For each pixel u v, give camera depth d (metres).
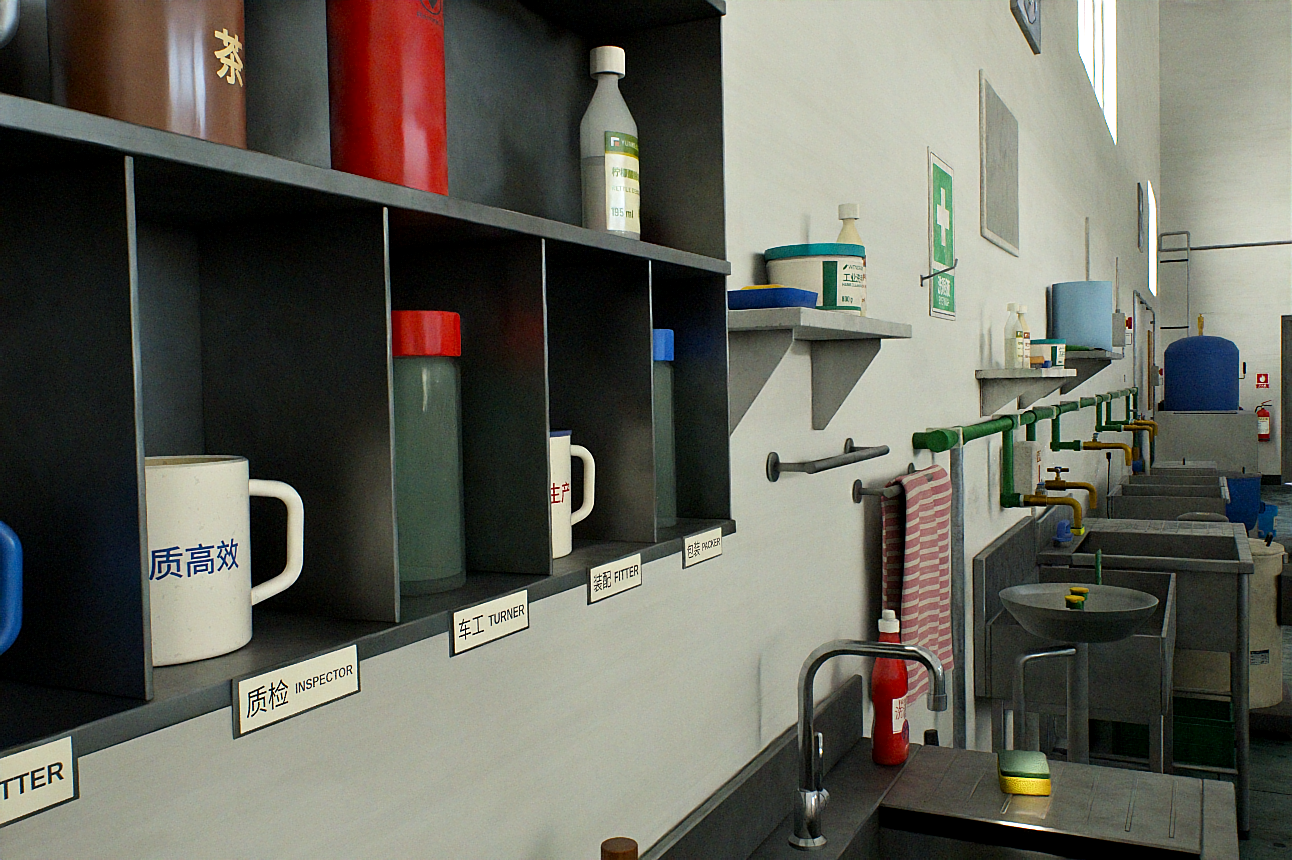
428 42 0.649
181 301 0.621
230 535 0.519
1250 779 3.932
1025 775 1.540
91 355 0.448
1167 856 1.364
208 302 0.629
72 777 0.407
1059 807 1.495
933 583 1.986
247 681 0.482
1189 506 5.078
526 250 0.714
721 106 0.974
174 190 0.514
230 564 0.519
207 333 0.631
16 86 0.535
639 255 0.821
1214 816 1.453
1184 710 4.315
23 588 0.474
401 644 0.577
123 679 0.448
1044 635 2.297
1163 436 8.691
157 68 0.482
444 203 0.610
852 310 1.394
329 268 0.589
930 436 2.173
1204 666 4.455
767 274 1.429
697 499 1.001
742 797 1.337
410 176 0.642
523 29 0.934
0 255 0.471
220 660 0.508
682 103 0.991
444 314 0.660
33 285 0.462
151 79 0.481
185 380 0.624
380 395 0.578
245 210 0.575
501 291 0.723
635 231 0.911
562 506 0.786
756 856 1.361
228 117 0.507
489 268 0.727
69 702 0.444
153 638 0.494
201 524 0.504
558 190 0.984
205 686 0.465
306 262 0.596
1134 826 1.427
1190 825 1.426
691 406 1.000
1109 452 6.520
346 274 0.584
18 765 0.389
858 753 1.728
